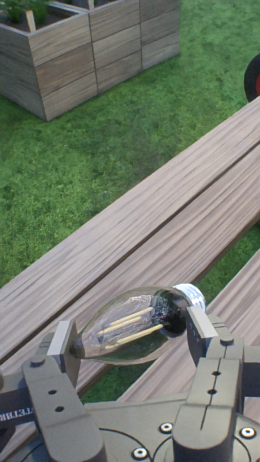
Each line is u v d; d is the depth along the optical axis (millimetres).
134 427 89
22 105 1906
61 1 1909
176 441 71
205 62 2159
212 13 2747
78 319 636
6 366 584
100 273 694
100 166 1576
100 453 71
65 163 1600
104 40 1777
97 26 1697
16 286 682
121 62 1948
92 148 1639
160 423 90
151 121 1775
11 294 671
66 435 76
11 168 1598
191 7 2850
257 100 1056
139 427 89
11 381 124
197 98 1899
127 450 81
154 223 766
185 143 1654
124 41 1876
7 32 1563
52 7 1726
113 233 754
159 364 279
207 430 73
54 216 1404
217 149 912
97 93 1949
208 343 136
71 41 1641
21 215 1415
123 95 1940
